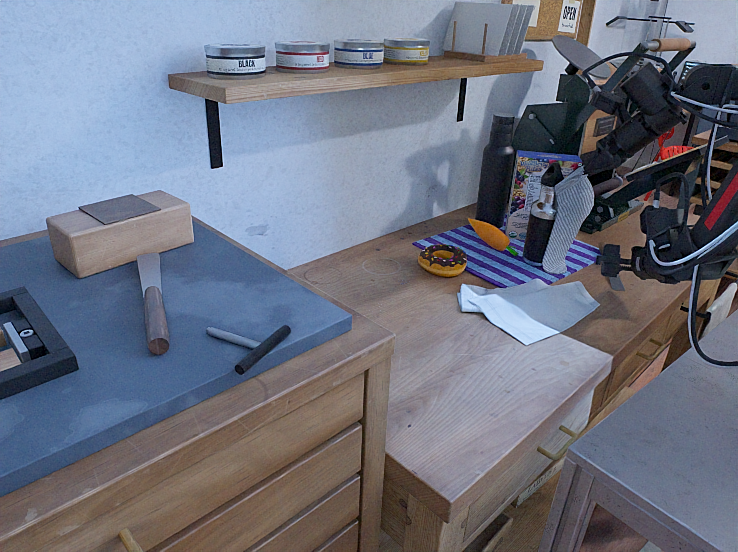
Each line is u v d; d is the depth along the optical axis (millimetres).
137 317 537
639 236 1354
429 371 835
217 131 906
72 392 433
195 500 450
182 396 440
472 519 747
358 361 531
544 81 1576
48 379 442
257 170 994
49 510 353
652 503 584
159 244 662
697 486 606
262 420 465
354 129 1125
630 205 1481
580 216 1110
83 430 396
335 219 1178
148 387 443
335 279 1093
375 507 670
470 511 730
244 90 731
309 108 1027
